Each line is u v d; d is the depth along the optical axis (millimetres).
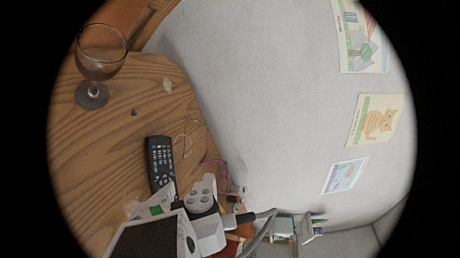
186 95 273
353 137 256
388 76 113
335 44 153
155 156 153
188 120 273
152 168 146
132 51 134
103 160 90
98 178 79
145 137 152
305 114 285
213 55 265
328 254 592
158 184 150
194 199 61
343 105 226
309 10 130
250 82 285
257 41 217
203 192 67
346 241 588
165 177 166
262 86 281
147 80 162
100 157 87
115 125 110
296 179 444
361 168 299
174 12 199
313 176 405
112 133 106
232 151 455
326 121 271
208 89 331
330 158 332
